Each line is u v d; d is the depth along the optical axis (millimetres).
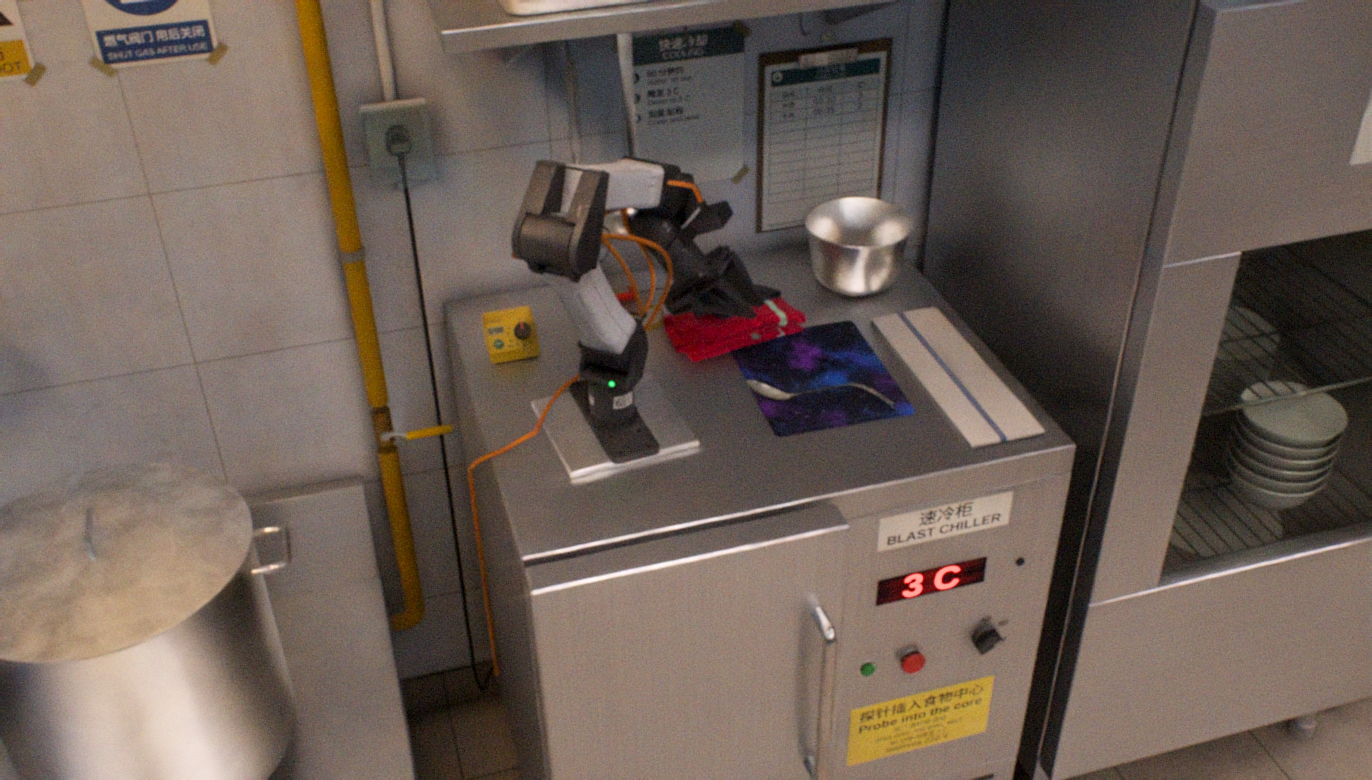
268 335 2167
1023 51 1962
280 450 2293
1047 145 1945
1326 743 2630
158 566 1812
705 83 2143
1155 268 1745
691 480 1812
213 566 1829
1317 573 2200
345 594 2435
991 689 2117
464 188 2125
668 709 1833
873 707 2056
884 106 2260
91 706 1754
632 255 2282
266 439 2273
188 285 2081
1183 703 2296
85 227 1984
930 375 1992
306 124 1995
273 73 1940
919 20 2194
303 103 1976
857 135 2275
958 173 2233
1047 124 1934
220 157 1985
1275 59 1598
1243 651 2262
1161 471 1948
